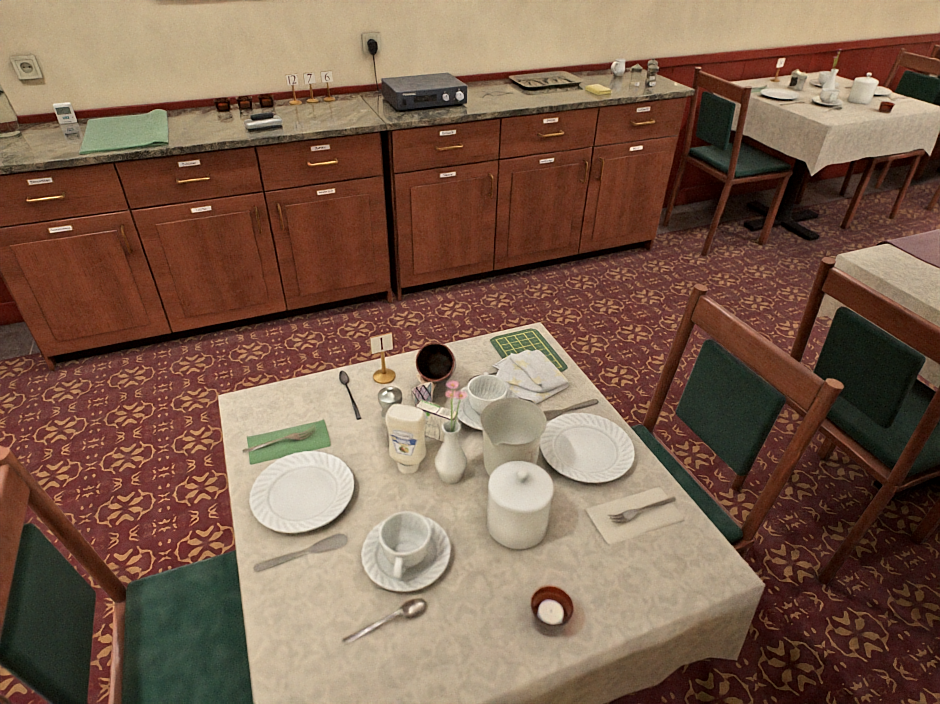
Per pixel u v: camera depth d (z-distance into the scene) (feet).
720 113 10.183
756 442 4.491
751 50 11.444
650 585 3.308
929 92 11.432
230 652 3.903
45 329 8.076
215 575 4.330
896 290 5.798
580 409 4.400
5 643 2.857
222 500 6.774
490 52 9.724
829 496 6.903
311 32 8.635
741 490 6.959
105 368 8.557
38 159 6.985
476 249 9.861
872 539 6.457
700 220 12.471
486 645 3.041
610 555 3.453
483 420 3.722
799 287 10.452
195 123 8.049
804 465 7.266
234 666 3.834
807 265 11.053
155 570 6.085
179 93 8.468
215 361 8.704
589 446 4.080
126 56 8.005
